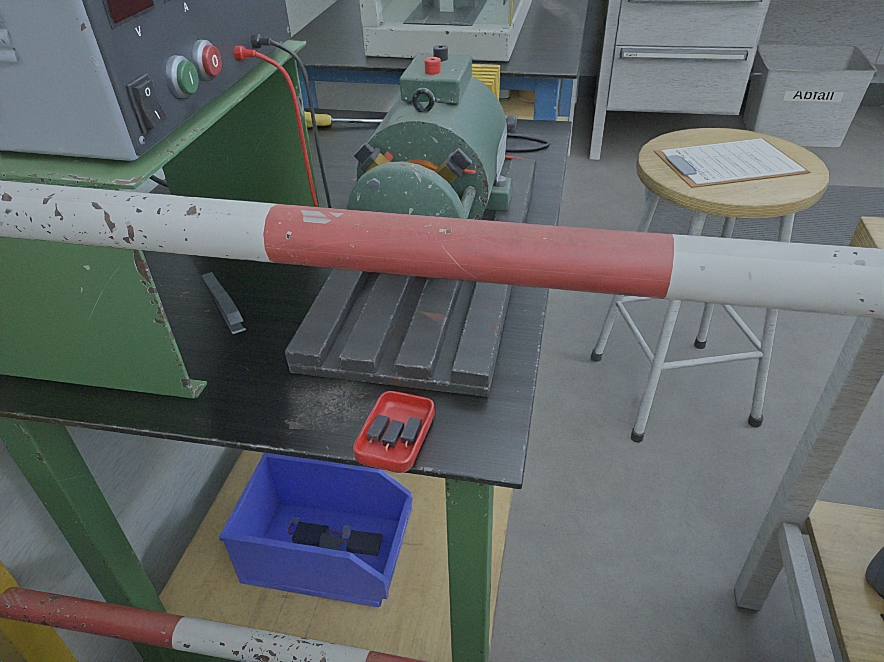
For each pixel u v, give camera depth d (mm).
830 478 1445
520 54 1197
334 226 324
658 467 1476
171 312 712
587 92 3200
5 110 475
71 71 446
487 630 772
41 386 628
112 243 353
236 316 664
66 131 476
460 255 314
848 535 1019
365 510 1081
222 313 705
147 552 1056
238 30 596
